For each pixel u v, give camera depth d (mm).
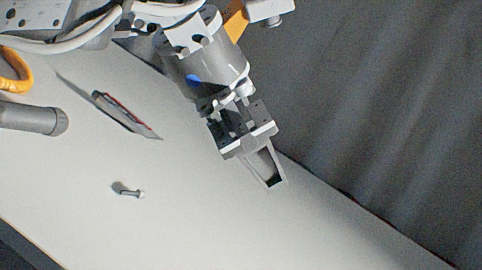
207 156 1426
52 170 1080
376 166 1608
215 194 1286
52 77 1400
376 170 1605
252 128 775
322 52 1640
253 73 1708
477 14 1535
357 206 1588
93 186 1097
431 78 1565
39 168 1066
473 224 1548
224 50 783
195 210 1192
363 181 1623
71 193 1047
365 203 1608
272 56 1692
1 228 914
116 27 744
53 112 1155
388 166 1593
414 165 1582
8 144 1084
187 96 803
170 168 1291
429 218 1561
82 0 676
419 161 1580
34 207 968
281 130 1671
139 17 754
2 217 914
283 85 1673
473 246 1546
